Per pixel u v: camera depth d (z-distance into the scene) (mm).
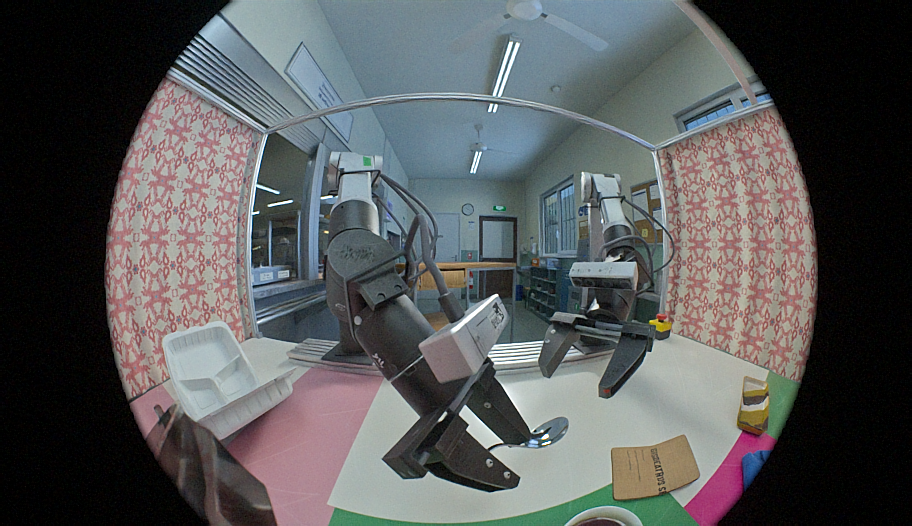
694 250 446
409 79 1654
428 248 135
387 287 154
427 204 5050
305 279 1233
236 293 431
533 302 3987
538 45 1100
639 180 1524
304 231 1205
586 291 481
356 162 270
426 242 136
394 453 94
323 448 193
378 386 378
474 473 103
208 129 193
